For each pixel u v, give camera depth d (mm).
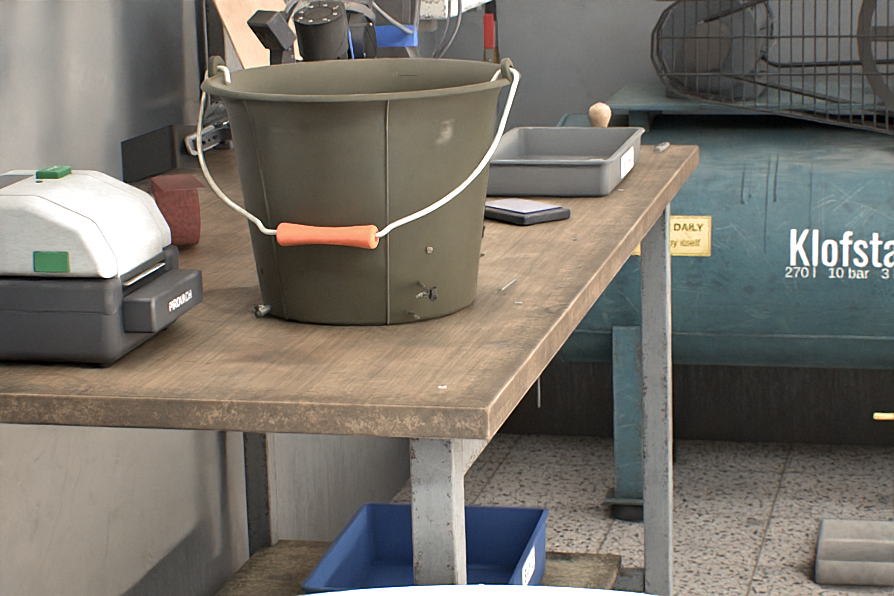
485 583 3356
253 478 3550
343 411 1955
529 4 4863
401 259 2218
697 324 4338
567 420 5044
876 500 4523
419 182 2199
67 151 2938
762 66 4480
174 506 3359
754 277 4262
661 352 3359
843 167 4252
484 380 2015
